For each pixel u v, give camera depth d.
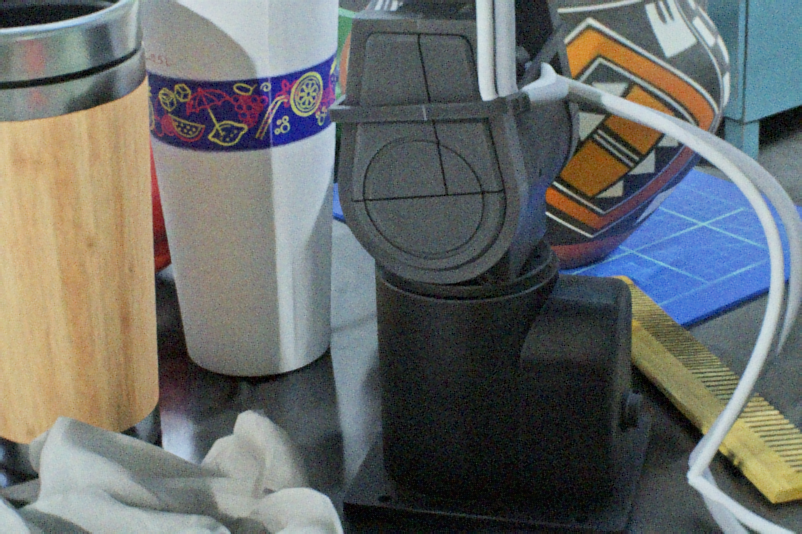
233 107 0.641
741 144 2.932
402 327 0.574
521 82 0.521
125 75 0.578
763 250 0.792
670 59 0.712
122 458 0.580
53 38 0.553
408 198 0.538
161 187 0.680
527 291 0.565
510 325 0.566
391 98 0.527
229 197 0.659
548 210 0.724
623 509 0.581
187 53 0.634
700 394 0.653
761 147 3.077
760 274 0.767
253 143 0.649
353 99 0.534
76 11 0.619
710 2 2.850
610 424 0.575
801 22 2.915
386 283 0.575
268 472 0.563
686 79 0.714
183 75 0.639
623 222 0.749
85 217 0.582
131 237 0.601
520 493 0.594
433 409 0.579
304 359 0.702
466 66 0.514
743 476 0.608
